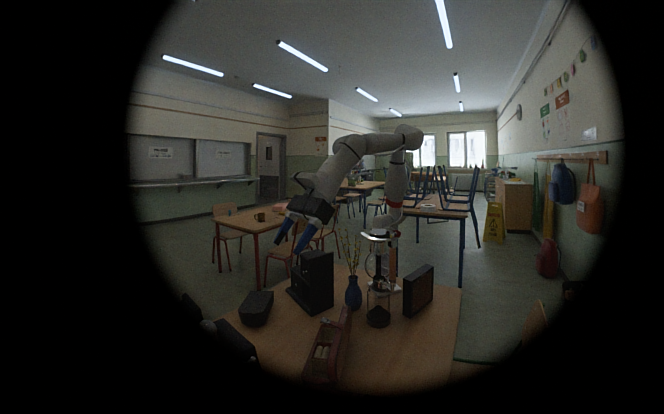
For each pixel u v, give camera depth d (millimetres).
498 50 3470
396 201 911
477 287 2046
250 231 1962
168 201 3879
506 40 3137
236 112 5414
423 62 4044
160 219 3689
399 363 549
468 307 1744
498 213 3257
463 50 3538
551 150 2580
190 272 2128
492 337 1350
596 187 1360
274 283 2132
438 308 807
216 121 4921
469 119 8526
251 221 2228
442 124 8940
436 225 4208
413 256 2853
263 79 4803
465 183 8473
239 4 2304
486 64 4048
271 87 5378
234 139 5356
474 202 6336
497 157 8052
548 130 2661
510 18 2588
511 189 3582
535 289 1879
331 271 830
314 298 770
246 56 3643
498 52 3540
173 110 4016
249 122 5754
